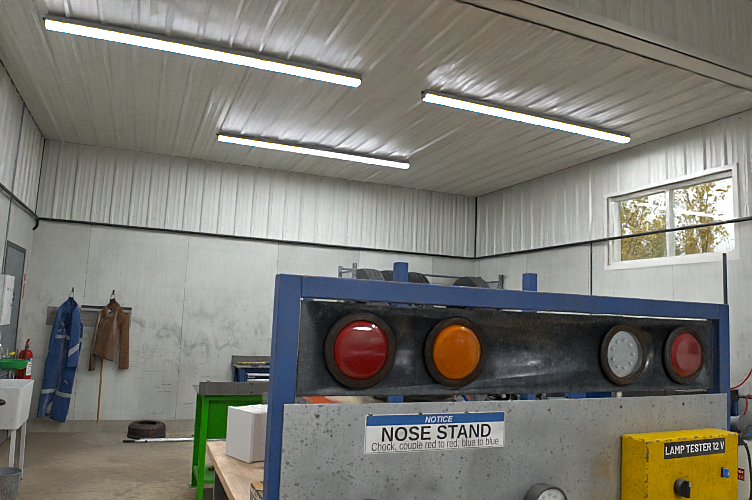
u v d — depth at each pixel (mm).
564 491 1181
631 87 4757
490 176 7965
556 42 4103
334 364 1026
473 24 3921
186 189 7700
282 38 4251
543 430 1174
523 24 3882
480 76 4764
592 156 6844
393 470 1042
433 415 1083
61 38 4338
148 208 7494
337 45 4329
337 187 8545
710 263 5353
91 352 6965
